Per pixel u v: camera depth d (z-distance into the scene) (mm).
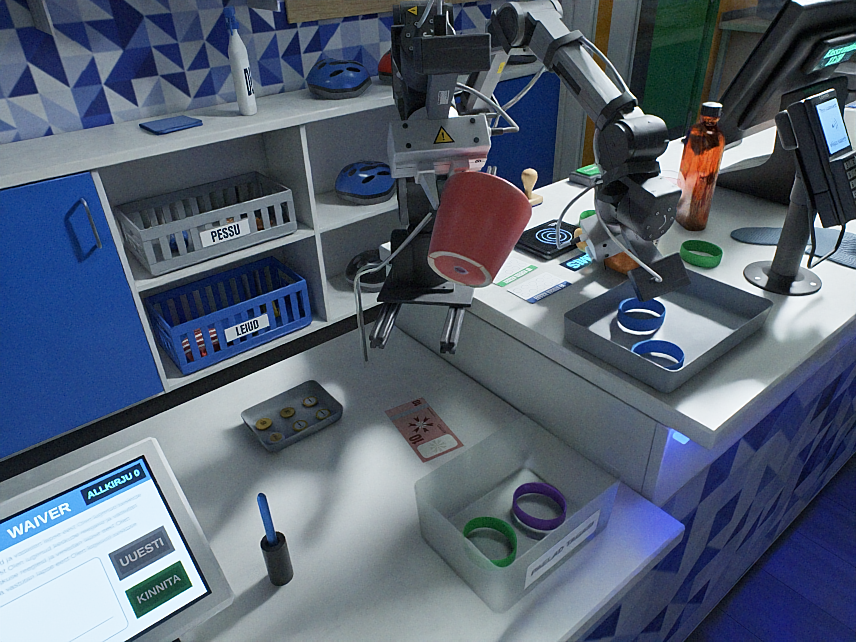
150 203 2036
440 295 893
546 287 954
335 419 923
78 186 1621
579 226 1146
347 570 715
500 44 946
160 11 1866
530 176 1189
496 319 908
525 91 1066
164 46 1912
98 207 1672
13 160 1613
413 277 914
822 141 811
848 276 956
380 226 2728
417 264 895
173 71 1957
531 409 921
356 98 2093
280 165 2183
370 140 2511
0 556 576
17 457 1857
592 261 954
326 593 691
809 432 1223
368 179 2477
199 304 2330
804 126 819
